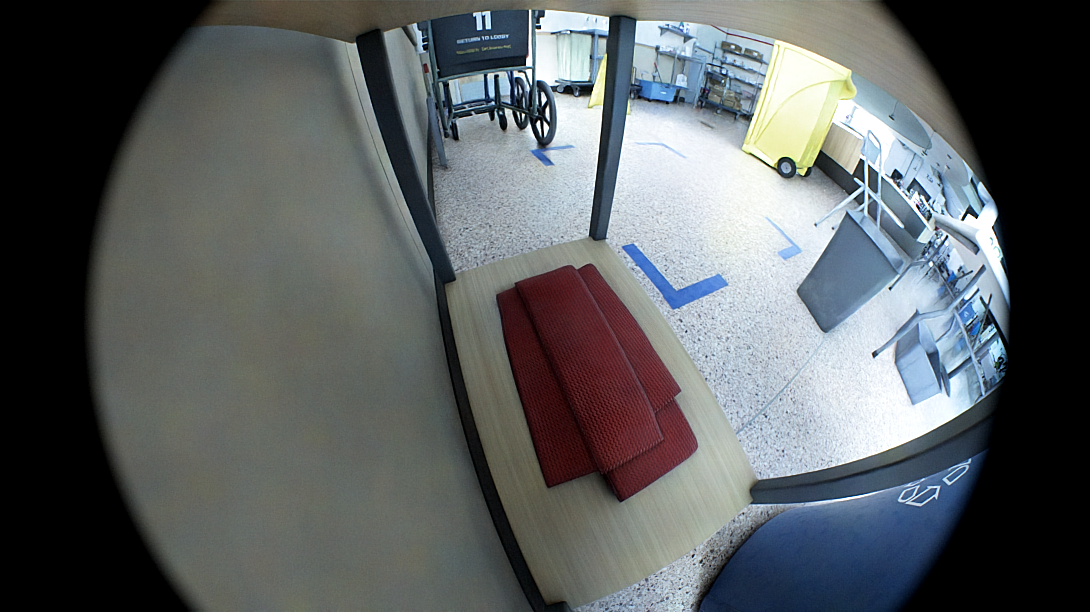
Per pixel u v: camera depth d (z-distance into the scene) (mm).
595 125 1608
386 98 187
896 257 317
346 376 136
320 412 98
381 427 156
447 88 1176
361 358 163
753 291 673
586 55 2053
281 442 63
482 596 144
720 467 268
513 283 454
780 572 150
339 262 161
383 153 325
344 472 96
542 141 1262
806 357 530
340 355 136
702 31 2879
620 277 460
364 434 131
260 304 72
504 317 407
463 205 930
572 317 375
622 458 270
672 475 272
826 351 533
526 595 233
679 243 790
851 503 145
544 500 264
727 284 686
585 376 327
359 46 121
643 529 235
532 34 726
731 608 161
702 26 2752
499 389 347
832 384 467
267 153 70
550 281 402
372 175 265
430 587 98
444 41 643
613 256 492
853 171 1620
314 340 112
